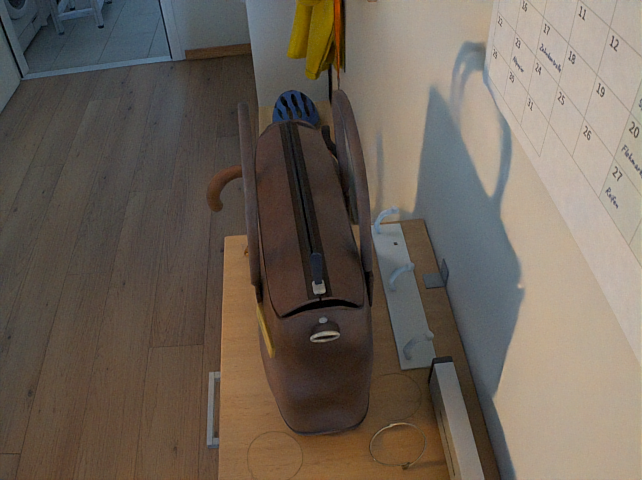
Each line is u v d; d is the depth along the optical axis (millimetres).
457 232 660
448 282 719
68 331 1758
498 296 533
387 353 664
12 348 1717
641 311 275
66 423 1514
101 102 2802
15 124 2726
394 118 989
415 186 871
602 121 302
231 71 2922
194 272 1913
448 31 614
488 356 573
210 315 1774
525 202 450
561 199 364
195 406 1538
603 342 335
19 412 1543
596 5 292
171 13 2875
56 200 2253
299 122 653
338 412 548
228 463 576
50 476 1394
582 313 362
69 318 1798
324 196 558
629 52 267
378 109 1151
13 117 2779
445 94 656
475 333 615
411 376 638
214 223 2085
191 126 2569
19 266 1989
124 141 2526
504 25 430
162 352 1681
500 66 450
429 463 558
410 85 836
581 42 315
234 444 592
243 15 2913
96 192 2271
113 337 1732
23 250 2050
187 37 2979
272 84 2150
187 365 1641
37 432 1494
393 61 944
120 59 3144
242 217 2098
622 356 312
